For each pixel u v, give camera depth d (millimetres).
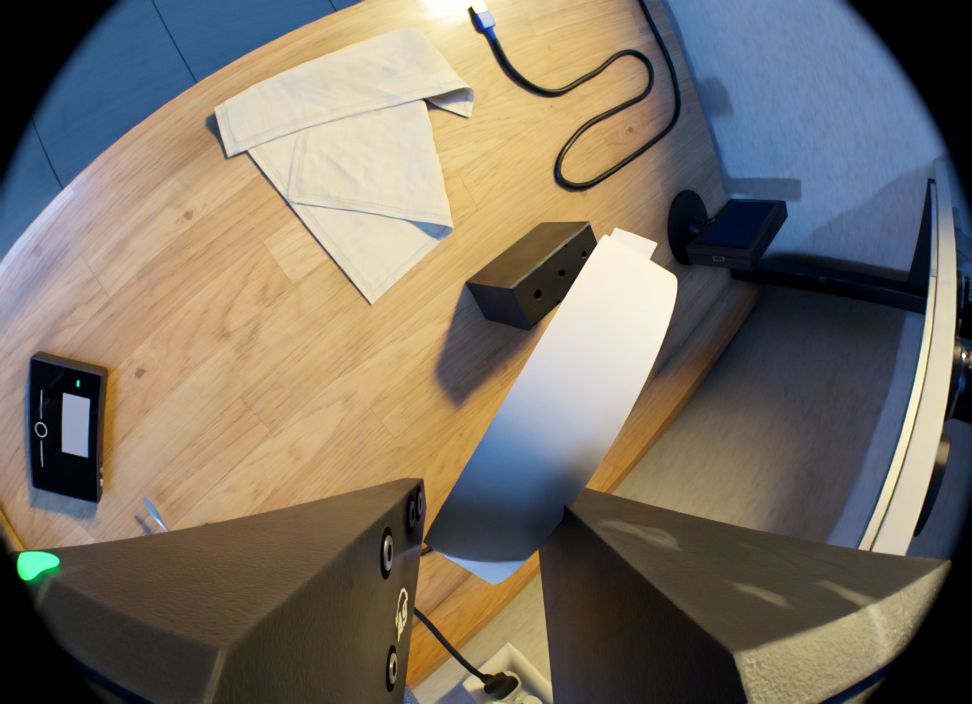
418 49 312
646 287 81
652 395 588
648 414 566
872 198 433
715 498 462
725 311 638
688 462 520
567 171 443
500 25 358
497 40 354
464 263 403
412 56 313
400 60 311
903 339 444
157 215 254
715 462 498
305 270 327
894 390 408
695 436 544
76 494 235
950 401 189
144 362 271
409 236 366
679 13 475
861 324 510
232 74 254
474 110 369
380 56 301
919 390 176
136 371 268
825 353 517
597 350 72
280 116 281
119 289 249
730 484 465
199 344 293
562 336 73
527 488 72
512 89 384
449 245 390
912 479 145
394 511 69
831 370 492
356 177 327
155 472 288
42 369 209
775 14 368
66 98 637
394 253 362
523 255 390
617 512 62
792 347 560
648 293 80
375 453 397
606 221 489
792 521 387
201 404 302
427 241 376
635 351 73
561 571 70
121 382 262
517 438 71
